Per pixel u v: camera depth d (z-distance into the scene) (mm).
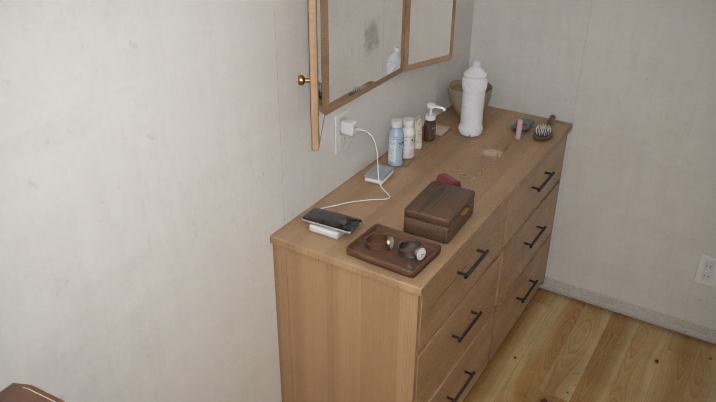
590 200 2745
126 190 1407
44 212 1254
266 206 1839
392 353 1834
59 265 1313
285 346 2055
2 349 1252
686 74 2379
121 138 1362
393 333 1802
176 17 1403
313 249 1827
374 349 1863
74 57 1225
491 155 2331
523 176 2203
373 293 1782
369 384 1930
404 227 1894
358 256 1781
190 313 1682
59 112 1227
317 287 1882
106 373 1492
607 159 2643
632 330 2777
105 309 1442
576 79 2581
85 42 1236
